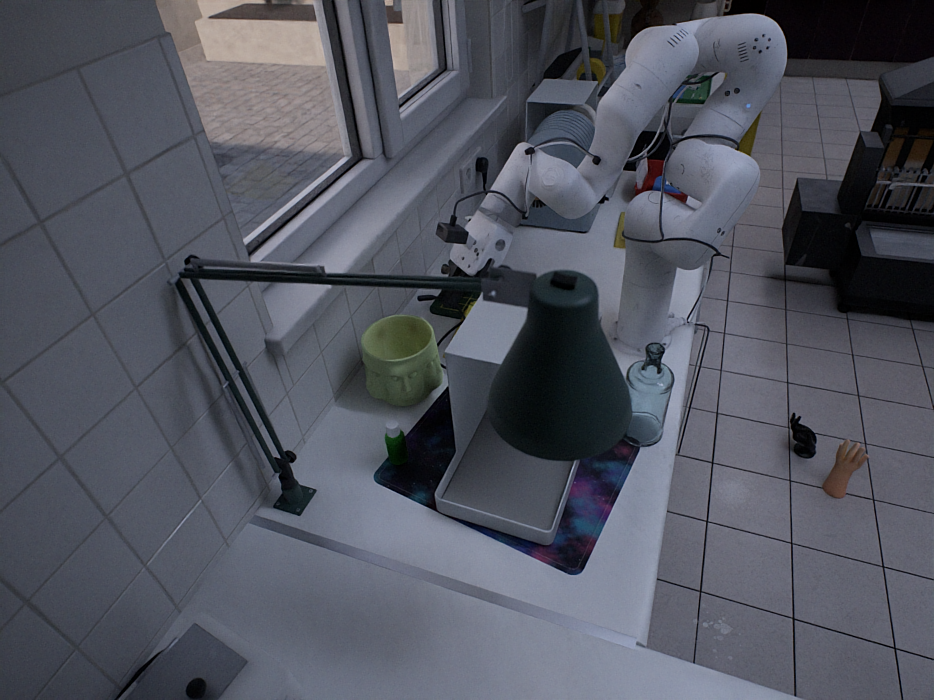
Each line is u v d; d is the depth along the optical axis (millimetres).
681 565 1820
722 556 1834
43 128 558
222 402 858
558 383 550
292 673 784
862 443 2127
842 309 2653
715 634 1662
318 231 1131
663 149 2276
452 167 1487
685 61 927
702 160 979
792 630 1658
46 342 599
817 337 2560
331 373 1125
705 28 995
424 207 1376
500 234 1044
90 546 692
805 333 2584
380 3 1146
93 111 600
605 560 878
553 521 912
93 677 730
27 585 627
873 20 4605
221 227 793
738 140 1001
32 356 588
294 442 1049
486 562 887
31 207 562
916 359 2425
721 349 2540
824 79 4941
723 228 985
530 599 840
